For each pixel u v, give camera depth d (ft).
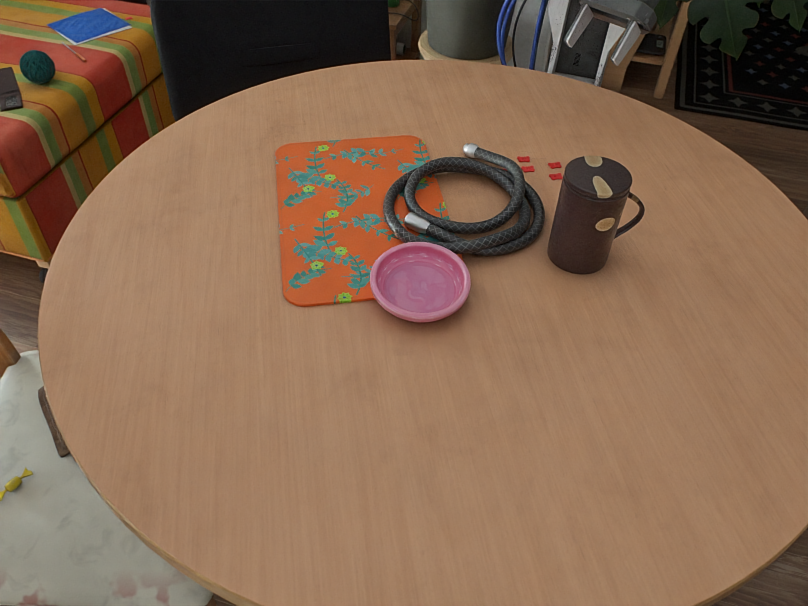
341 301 2.805
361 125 3.755
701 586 2.036
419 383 2.536
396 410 2.450
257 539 2.105
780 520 2.189
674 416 2.460
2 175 5.299
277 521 2.147
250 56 4.740
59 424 2.375
